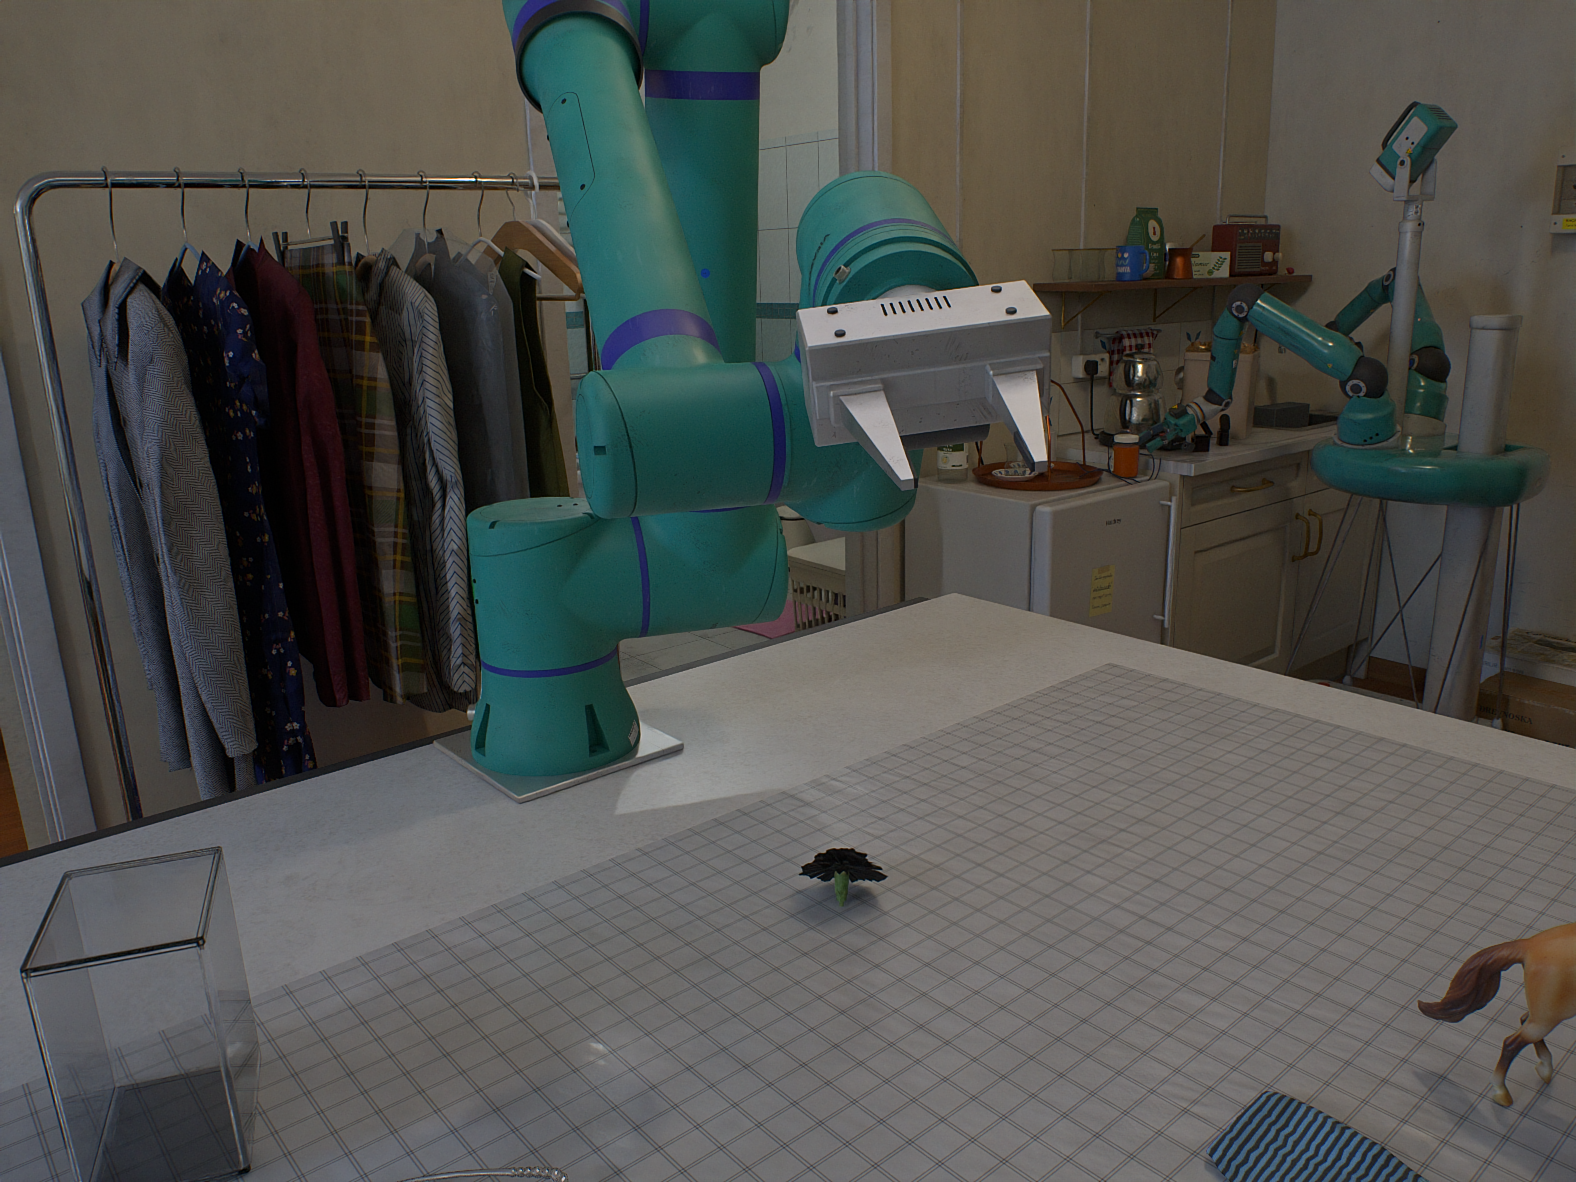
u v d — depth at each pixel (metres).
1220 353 2.976
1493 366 2.699
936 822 1.193
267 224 2.036
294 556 1.814
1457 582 2.840
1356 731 1.385
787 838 1.169
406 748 1.425
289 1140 0.769
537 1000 0.917
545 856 1.146
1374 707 1.458
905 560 3.157
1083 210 3.384
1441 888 1.036
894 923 1.012
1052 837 1.155
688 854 1.142
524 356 1.954
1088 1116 0.774
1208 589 3.239
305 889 1.093
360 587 1.969
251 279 1.880
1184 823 1.174
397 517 1.788
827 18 5.456
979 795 1.250
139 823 1.241
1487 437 2.742
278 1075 0.834
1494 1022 0.851
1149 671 1.610
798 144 5.781
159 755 2.092
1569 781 1.236
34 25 1.764
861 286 0.675
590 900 1.062
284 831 1.210
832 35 5.452
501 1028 0.883
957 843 1.149
